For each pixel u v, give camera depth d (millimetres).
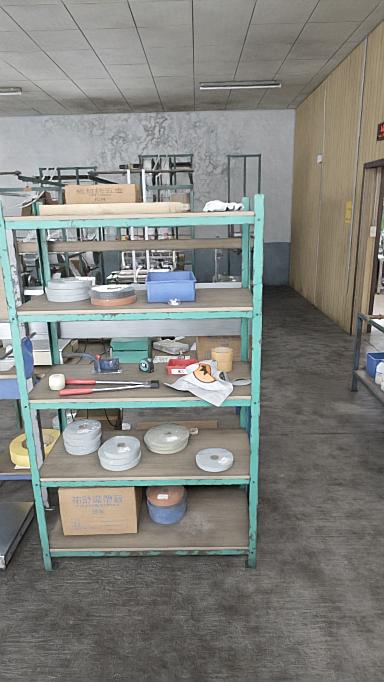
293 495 2583
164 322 2240
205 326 2244
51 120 8742
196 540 2084
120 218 1629
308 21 4594
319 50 5457
